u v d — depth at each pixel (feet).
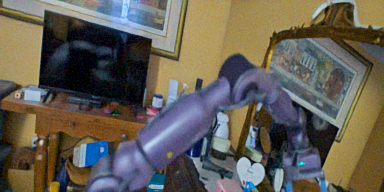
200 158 4.638
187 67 7.350
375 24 2.922
